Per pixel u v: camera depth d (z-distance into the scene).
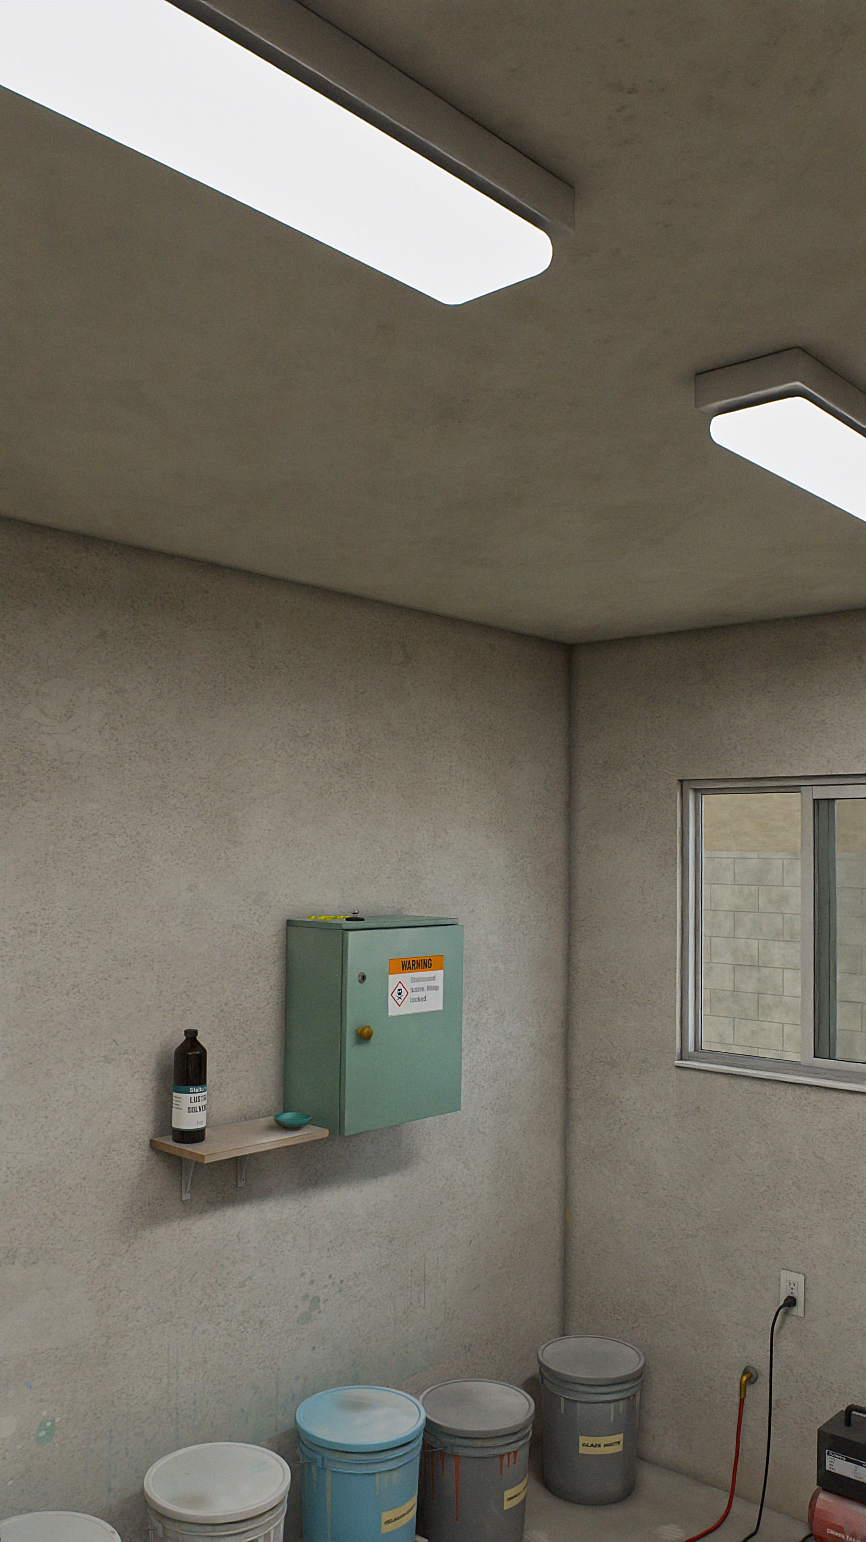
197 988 2.807
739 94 1.053
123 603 2.699
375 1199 3.201
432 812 3.427
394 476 2.190
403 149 1.039
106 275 1.418
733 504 2.327
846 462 1.763
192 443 2.021
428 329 1.563
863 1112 3.189
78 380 1.746
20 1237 2.450
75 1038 2.567
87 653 2.627
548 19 0.960
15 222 1.293
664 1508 3.281
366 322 1.544
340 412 1.869
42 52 0.860
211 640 2.877
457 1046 3.138
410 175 1.046
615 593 3.152
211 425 1.933
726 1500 3.322
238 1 0.895
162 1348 2.690
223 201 1.251
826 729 3.335
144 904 2.710
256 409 1.860
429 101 1.054
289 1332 2.964
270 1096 2.953
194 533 2.607
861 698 3.272
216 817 2.868
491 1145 3.560
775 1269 3.323
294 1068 2.962
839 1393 3.172
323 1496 2.705
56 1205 2.514
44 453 2.078
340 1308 3.093
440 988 3.098
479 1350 3.485
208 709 2.863
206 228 1.307
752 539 2.583
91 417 1.900
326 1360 3.049
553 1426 3.361
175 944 2.767
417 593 3.192
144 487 2.274
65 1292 2.519
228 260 1.380
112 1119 2.624
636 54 1.002
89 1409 2.545
